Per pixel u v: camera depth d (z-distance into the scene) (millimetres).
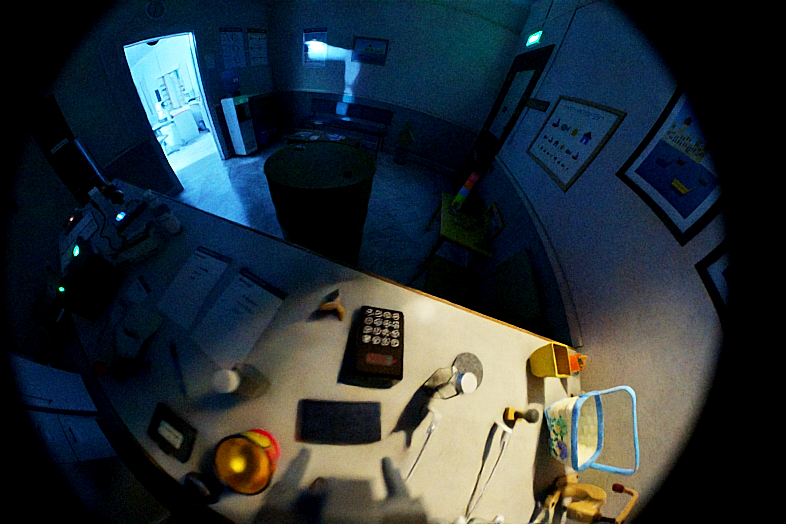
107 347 194
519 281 718
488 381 322
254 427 227
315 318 359
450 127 2290
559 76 493
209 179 2025
